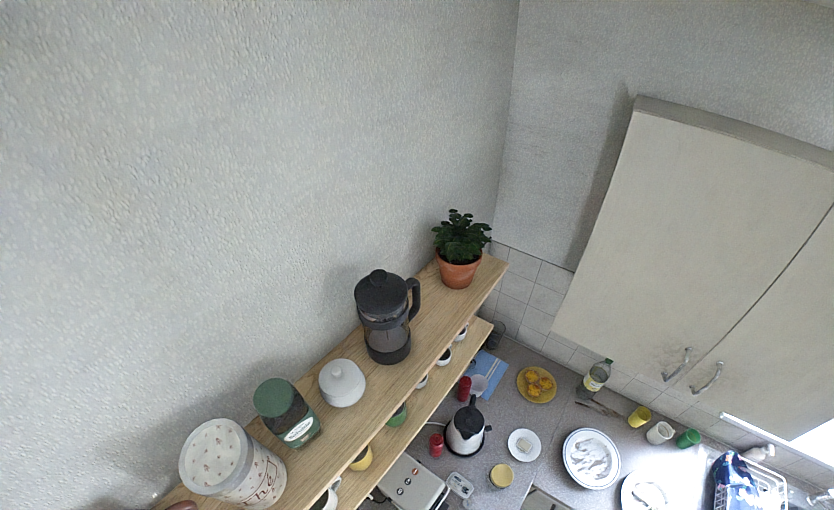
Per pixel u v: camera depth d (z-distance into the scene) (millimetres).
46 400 222
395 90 513
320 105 405
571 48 736
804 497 691
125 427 311
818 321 393
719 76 538
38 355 210
